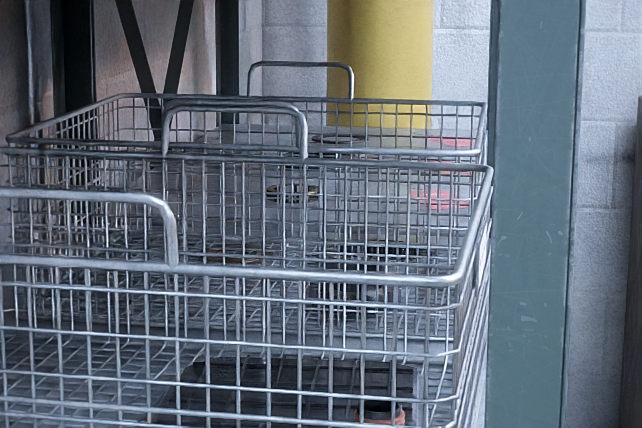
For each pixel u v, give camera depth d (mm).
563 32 524
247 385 856
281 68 2942
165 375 943
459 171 998
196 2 2259
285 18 2917
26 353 995
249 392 843
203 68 2334
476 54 2876
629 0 2807
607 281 2944
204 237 984
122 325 1071
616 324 2962
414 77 2529
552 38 525
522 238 544
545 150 535
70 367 956
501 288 549
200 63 2309
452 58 2886
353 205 1577
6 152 998
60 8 1412
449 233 947
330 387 633
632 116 2859
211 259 1271
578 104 529
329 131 2210
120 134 1814
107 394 902
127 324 1011
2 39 1357
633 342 2734
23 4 1415
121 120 1817
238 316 635
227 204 977
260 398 831
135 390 914
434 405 876
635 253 2755
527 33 526
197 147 1026
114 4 1762
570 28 523
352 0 2492
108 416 863
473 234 709
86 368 954
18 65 1406
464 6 2858
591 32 2834
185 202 983
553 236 542
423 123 2571
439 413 874
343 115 2552
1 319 659
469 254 668
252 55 2820
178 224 1395
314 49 2923
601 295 2953
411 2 2491
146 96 1369
